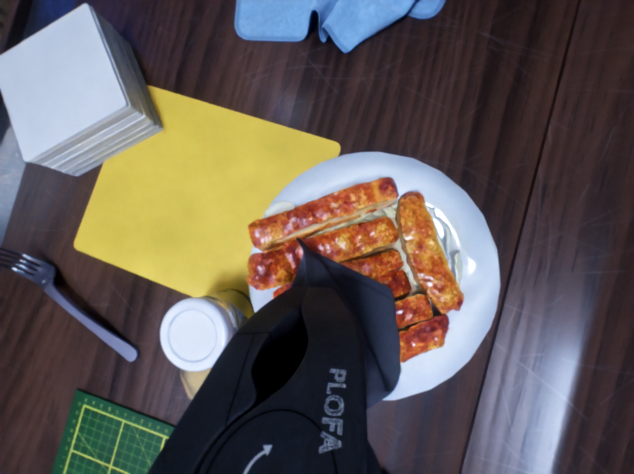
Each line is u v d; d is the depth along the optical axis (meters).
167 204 0.259
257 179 0.251
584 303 0.193
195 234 0.254
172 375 0.251
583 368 0.188
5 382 0.270
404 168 0.218
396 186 0.207
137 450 0.248
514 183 0.228
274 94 0.256
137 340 0.257
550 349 0.199
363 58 0.248
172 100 0.265
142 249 0.259
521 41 0.234
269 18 0.259
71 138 0.229
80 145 0.240
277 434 0.072
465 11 0.241
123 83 0.229
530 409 0.199
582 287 0.195
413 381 0.209
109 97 0.224
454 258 0.209
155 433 0.247
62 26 0.235
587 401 0.186
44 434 0.262
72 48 0.232
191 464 0.067
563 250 0.204
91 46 0.230
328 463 0.065
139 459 0.248
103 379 0.259
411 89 0.242
